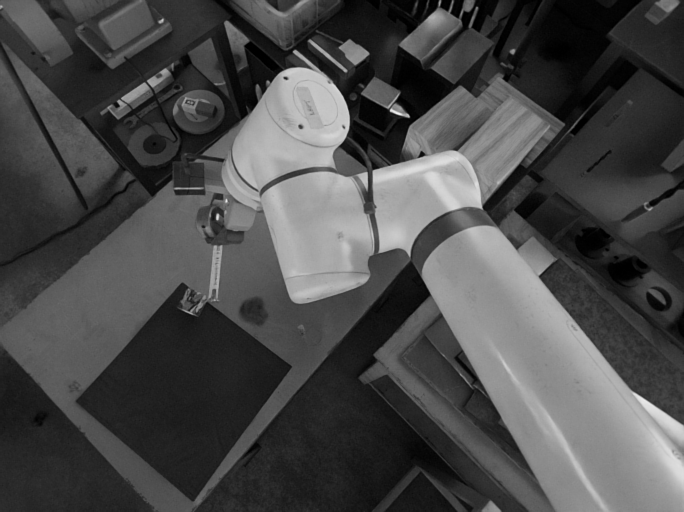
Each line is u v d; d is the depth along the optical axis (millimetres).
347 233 476
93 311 1023
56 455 1662
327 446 1712
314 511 1637
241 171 540
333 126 471
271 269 1074
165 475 917
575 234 1288
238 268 1072
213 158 603
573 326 356
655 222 1009
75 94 1240
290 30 1361
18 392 1729
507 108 1090
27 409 1710
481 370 376
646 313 1218
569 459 298
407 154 1244
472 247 414
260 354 1006
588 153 1063
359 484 1673
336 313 1045
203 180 595
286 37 1374
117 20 1191
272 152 480
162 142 1749
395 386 1636
